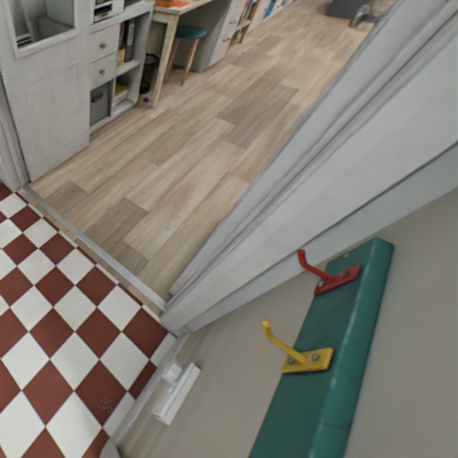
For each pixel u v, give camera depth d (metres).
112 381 0.971
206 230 1.390
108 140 1.951
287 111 2.108
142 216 1.470
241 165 1.712
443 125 0.244
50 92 1.339
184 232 1.388
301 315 0.369
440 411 0.156
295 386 0.248
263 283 0.552
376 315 0.245
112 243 1.362
